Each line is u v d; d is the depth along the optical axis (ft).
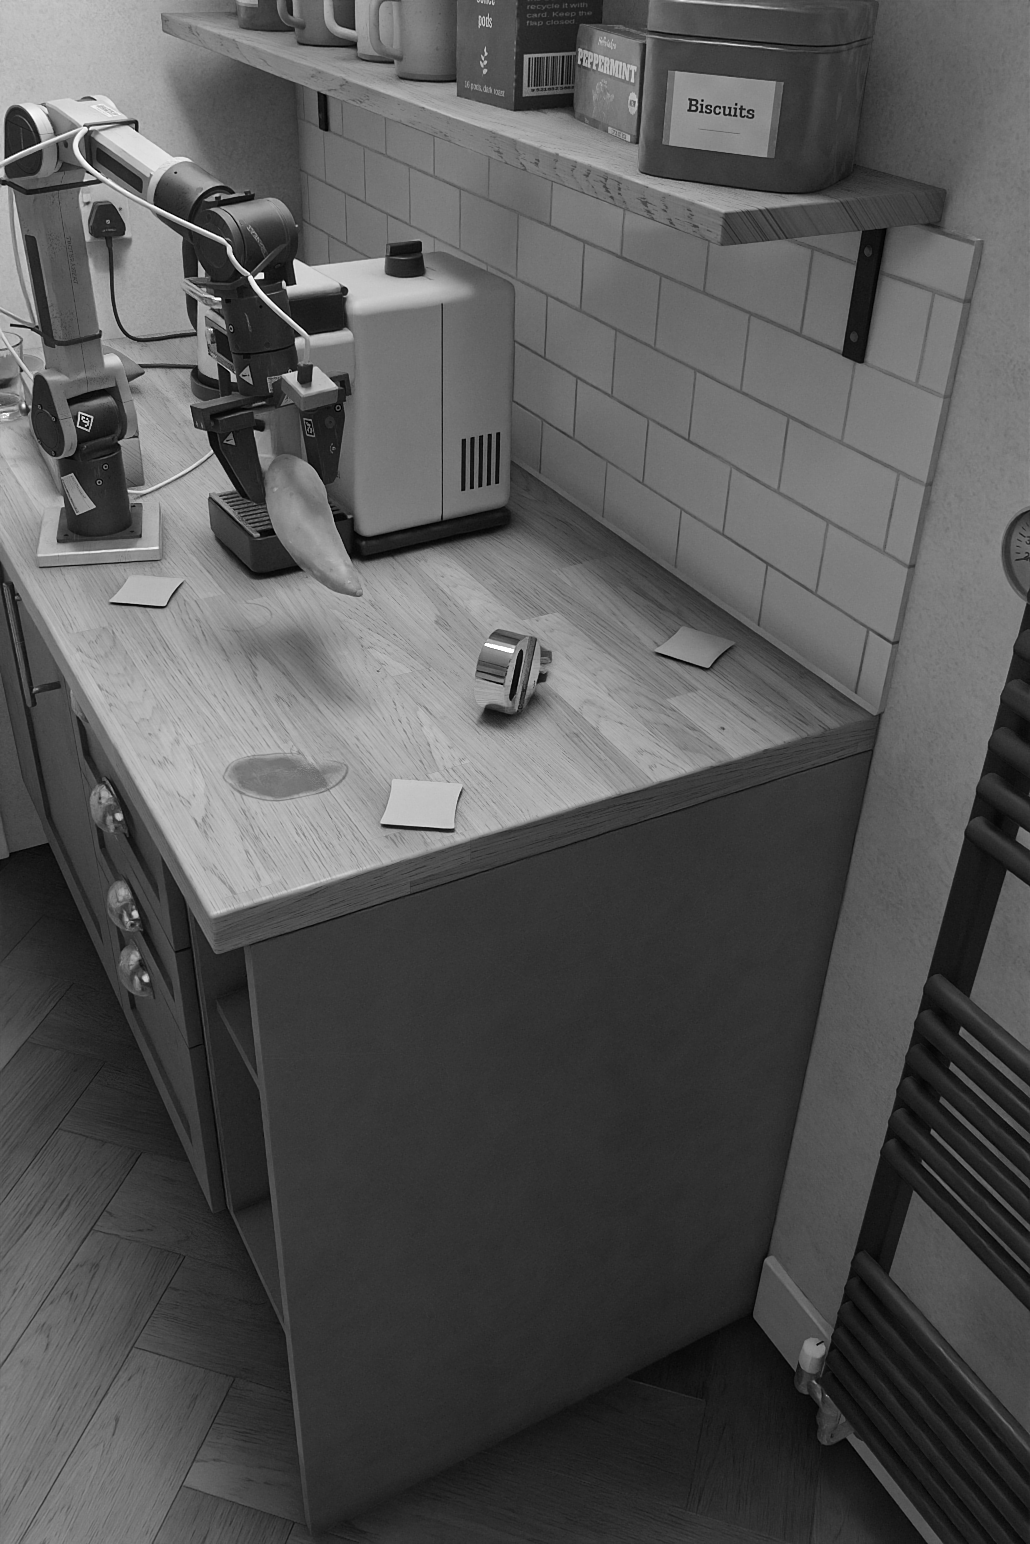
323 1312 4.350
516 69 4.175
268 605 4.653
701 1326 5.680
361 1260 4.308
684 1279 5.402
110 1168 6.377
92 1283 5.869
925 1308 4.777
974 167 3.385
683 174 3.409
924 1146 3.993
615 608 4.708
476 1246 4.580
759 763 4.016
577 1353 5.286
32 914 7.853
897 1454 4.609
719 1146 5.017
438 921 3.703
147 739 3.944
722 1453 5.326
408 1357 4.721
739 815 4.099
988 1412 4.036
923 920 4.268
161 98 6.616
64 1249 6.006
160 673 4.256
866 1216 4.429
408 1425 4.949
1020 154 3.258
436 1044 3.956
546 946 3.973
